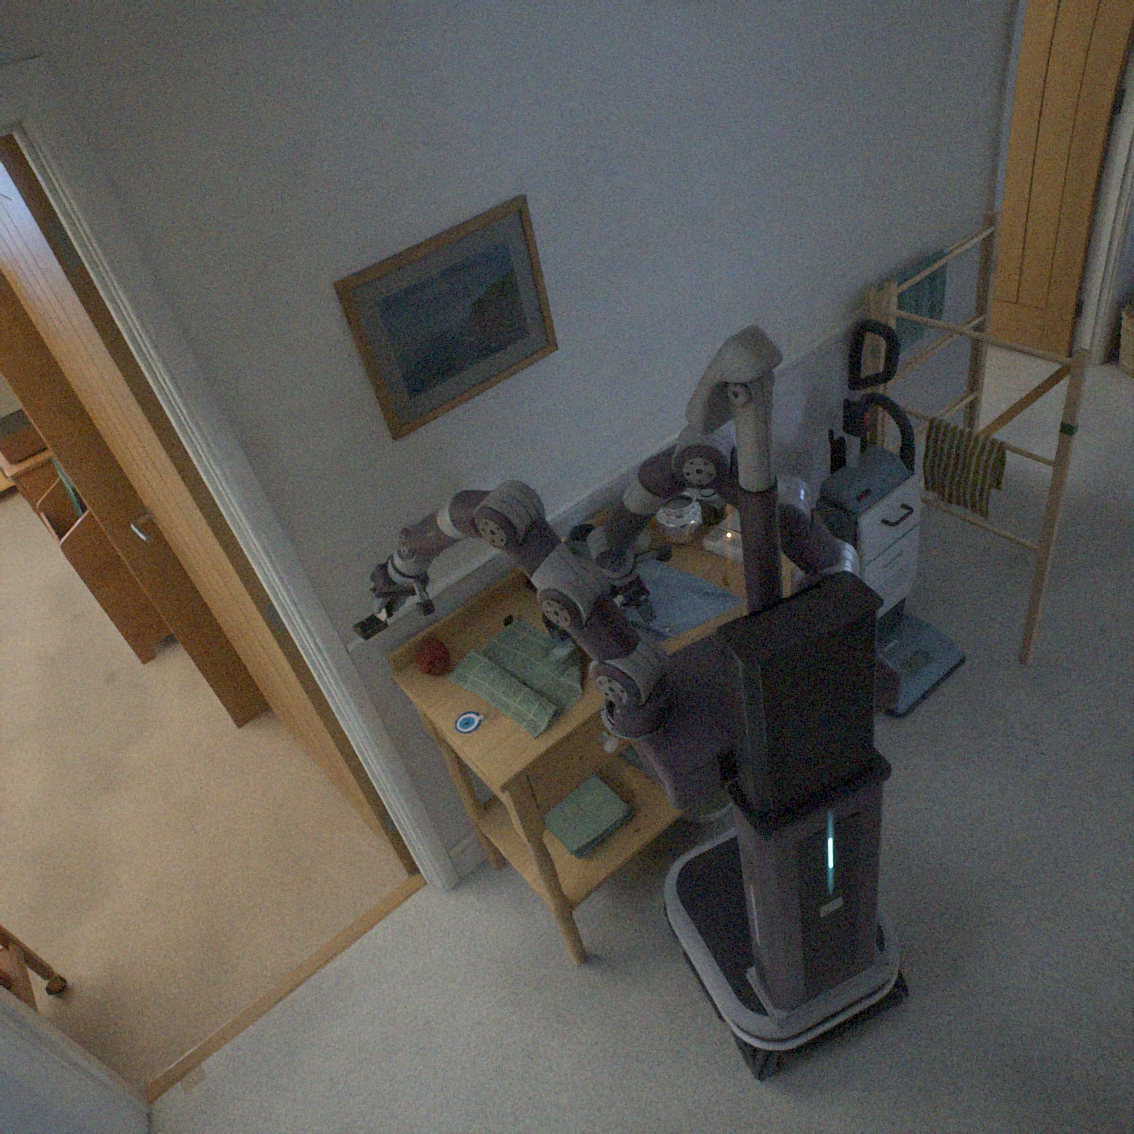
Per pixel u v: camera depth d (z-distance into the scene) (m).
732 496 1.410
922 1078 1.893
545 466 2.046
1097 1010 1.923
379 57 1.453
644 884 2.354
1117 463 3.212
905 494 2.376
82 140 1.238
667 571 2.038
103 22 1.213
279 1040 2.239
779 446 2.577
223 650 2.933
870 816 1.483
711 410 1.105
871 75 2.171
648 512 1.487
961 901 2.157
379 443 1.751
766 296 2.271
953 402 2.960
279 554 1.698
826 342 2.486
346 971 2.343
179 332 1.424
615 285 1.953
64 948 2.569
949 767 2.434
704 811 2.472
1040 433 3.427
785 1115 1.893
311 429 1.651
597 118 1.751
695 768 1.410
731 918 1.982
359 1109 2.076
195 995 2.377
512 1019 2.162
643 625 1.928
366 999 2.274
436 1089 2.076
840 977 1.799
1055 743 2.423
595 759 1.888
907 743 2.517
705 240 2.062
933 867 2.234
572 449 2.077
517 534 1.338
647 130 1.836
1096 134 3.187
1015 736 2.465
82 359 1.800
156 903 2.623
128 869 2.738
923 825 2.323
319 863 2.612
